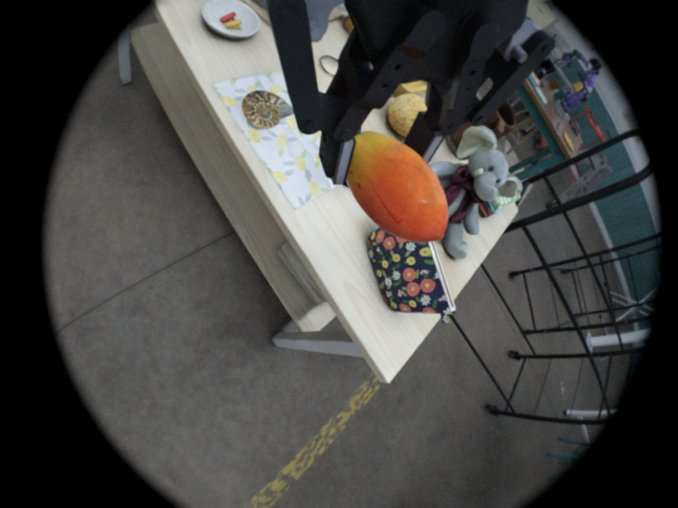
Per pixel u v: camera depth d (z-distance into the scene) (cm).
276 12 7.5
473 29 9.2
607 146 96.3
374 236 52.5
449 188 59.5
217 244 114.8
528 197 290.4
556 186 356.0
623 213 394.6
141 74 114.7
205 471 88.5
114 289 90.7
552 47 11.3
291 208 48.3
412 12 8.5
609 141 95.0
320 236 49.8
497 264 219.6
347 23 70.4
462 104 12.9
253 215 97.0
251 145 47.5
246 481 94.2
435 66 11.1
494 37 9.5
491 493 153.1
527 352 210.8
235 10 52.8
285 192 48.5
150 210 104.2
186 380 95.1
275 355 114.5
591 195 73.7
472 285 195.0
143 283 96.5
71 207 88.3
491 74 13.5
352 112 12.1
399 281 48.6
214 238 114.8
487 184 53.7
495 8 9.1
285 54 8.8
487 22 8.9
